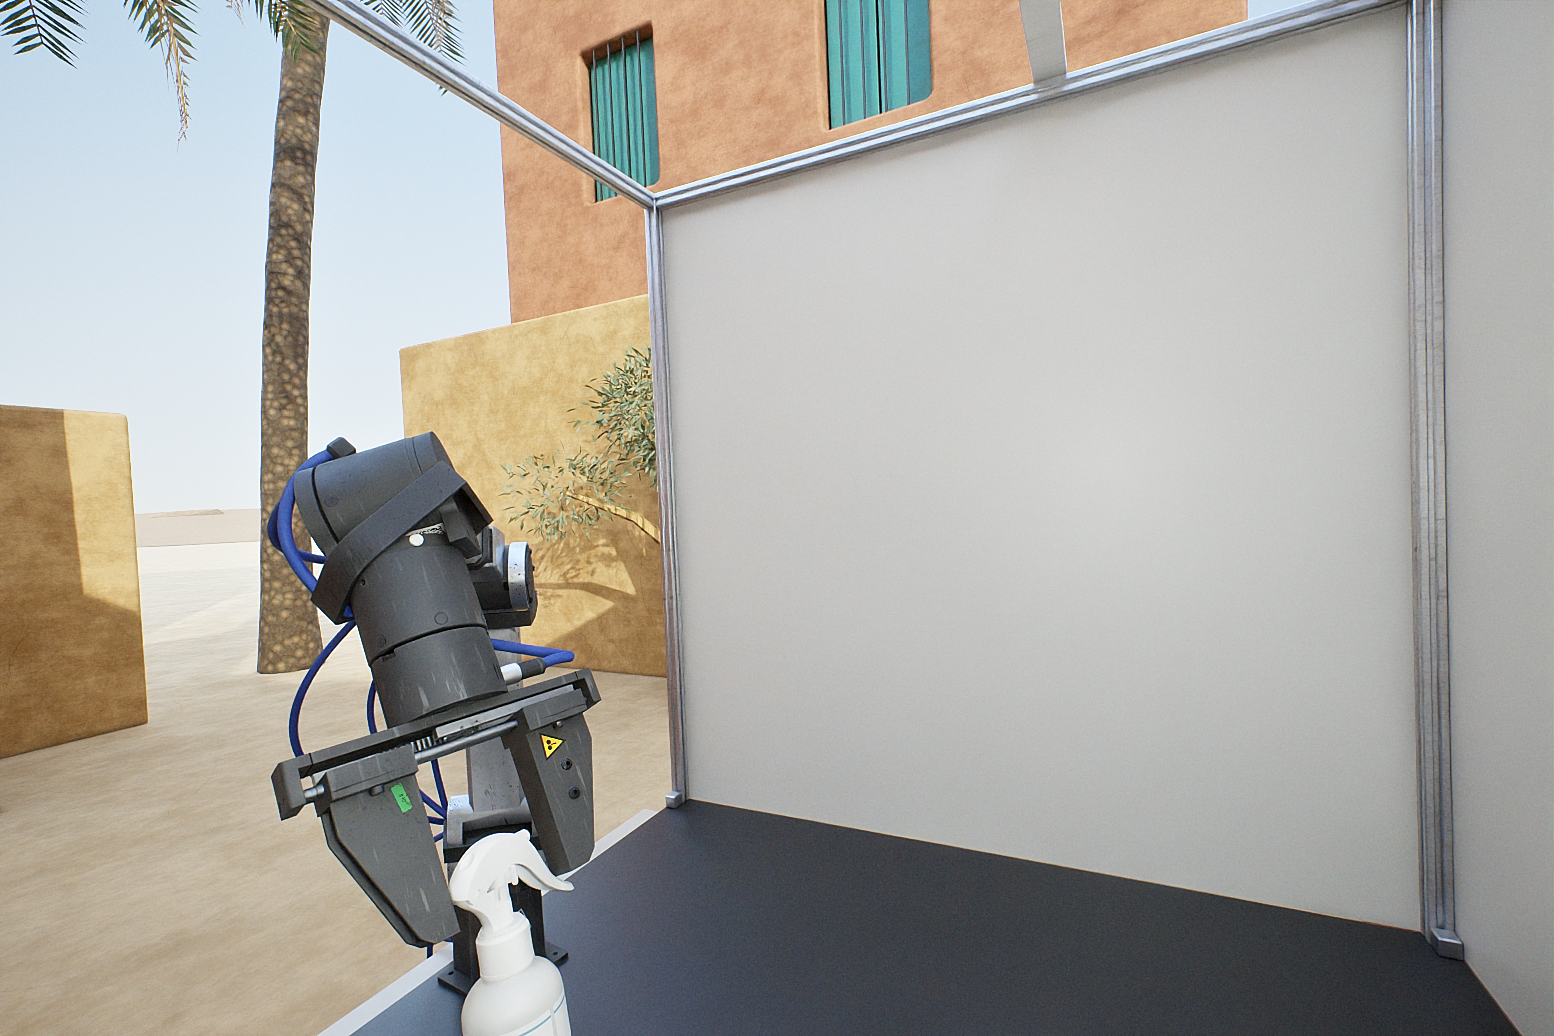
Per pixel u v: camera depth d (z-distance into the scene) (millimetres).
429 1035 612
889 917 752
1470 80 598
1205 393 755
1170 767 786
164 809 3386
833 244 935
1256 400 735
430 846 309
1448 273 643
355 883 2613
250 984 2070
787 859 883
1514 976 572
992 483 857
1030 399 834
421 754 329
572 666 6009
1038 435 832
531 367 6074
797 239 958
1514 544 550
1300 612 726
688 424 1050
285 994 2019
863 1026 599
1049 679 838
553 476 6013
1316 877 731
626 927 755
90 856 2935
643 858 901
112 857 2916
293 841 2981
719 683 1046
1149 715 793
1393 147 678
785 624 993
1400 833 699
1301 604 726
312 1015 1928
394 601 340
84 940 2336
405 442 374
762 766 1020
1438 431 658
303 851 2886
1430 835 673
